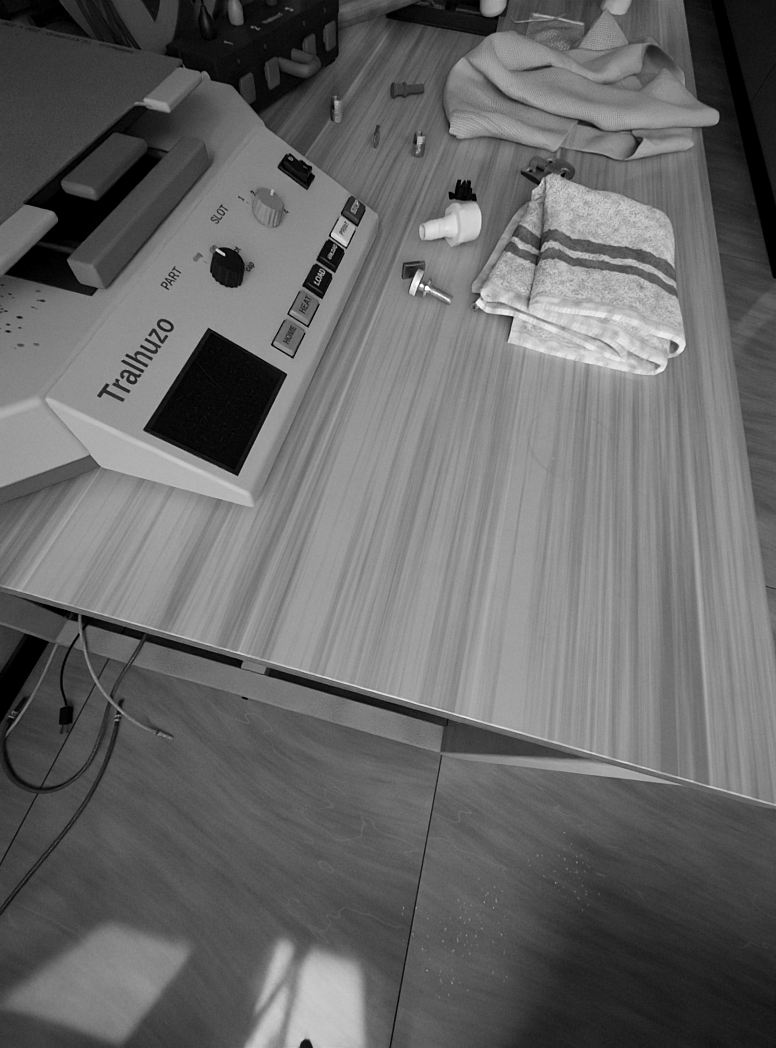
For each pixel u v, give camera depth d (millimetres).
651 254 357
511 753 466
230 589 244
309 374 290
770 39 2203
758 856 864
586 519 281
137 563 247
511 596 255
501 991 750
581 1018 743
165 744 872
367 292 359
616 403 326
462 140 478
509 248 358
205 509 264
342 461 286
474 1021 731
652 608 258
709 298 390
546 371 335
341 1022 719
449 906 794
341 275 322
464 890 806
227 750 875
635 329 328
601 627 250
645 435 315
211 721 895
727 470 307
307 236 317
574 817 870
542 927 791
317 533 263
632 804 887
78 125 248
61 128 246
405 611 246
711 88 2445
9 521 252
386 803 856
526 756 426
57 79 269
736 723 233
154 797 833
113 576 242
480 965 762
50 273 239
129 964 730
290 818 834
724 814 892
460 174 448
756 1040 747
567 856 841
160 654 853
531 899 808
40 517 254
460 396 318
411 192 427
